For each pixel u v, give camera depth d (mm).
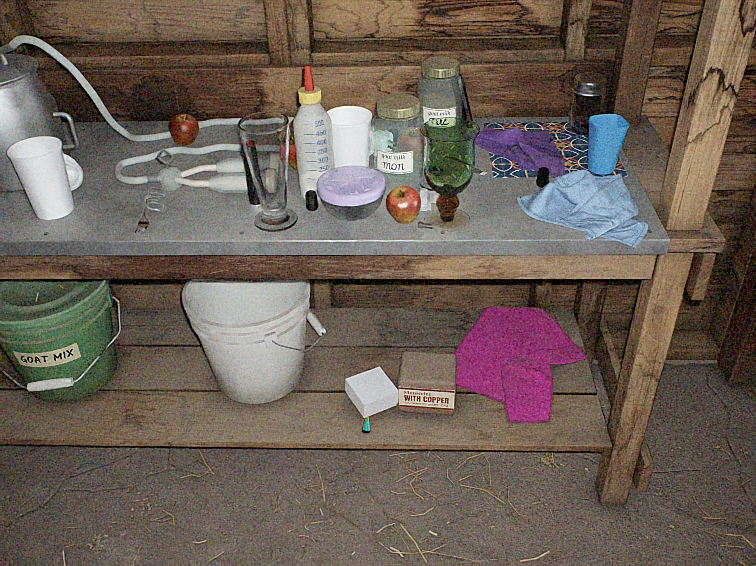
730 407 1891
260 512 1672
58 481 1762
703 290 1258
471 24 1610
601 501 1652
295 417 1636
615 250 1214
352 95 1593
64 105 1635
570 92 1569
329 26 1625
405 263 1293
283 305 1762
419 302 2069
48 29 1653
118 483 1751
